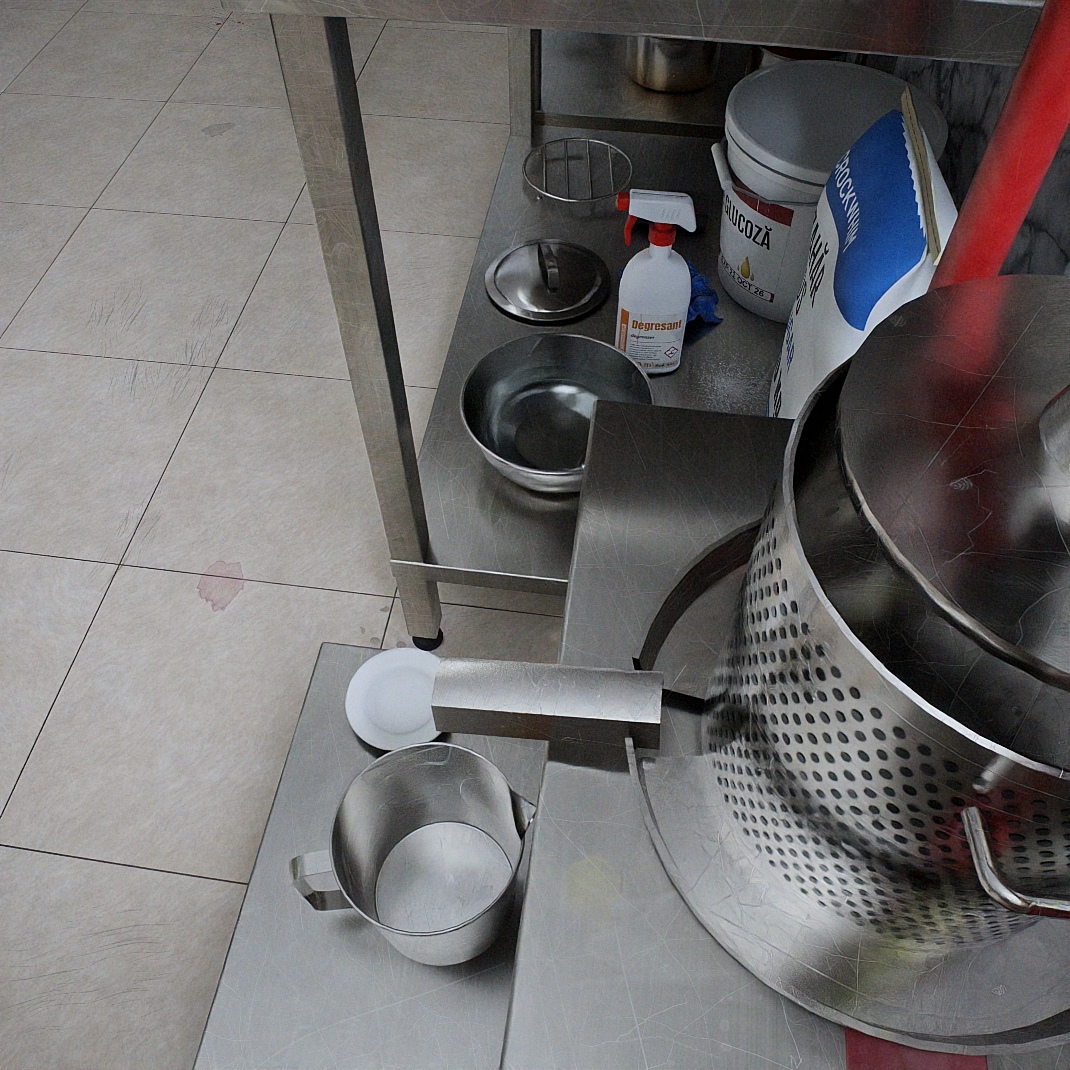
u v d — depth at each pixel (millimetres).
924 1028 449
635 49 1714
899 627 579
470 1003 755
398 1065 728
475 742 890
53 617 1317
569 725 524
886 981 462
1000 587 289
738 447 687
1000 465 316
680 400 1267
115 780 1176
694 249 1462
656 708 514
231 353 1637
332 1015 749
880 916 439
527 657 1282
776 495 375
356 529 1411
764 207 1222
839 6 535
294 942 782
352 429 1531
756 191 1216
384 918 793
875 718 330
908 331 359
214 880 1103
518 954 482
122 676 1263
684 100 1726
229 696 1246
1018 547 297
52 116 2106
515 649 1290
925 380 342
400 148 2020
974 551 297
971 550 297
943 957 468
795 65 1288
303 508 1434
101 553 1383
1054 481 311
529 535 1133
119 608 1327
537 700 525
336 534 1405
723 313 1373
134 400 1570
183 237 1835
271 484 1462
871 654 316
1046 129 422
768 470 674
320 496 1448
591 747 549
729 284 1381
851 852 405
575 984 472
